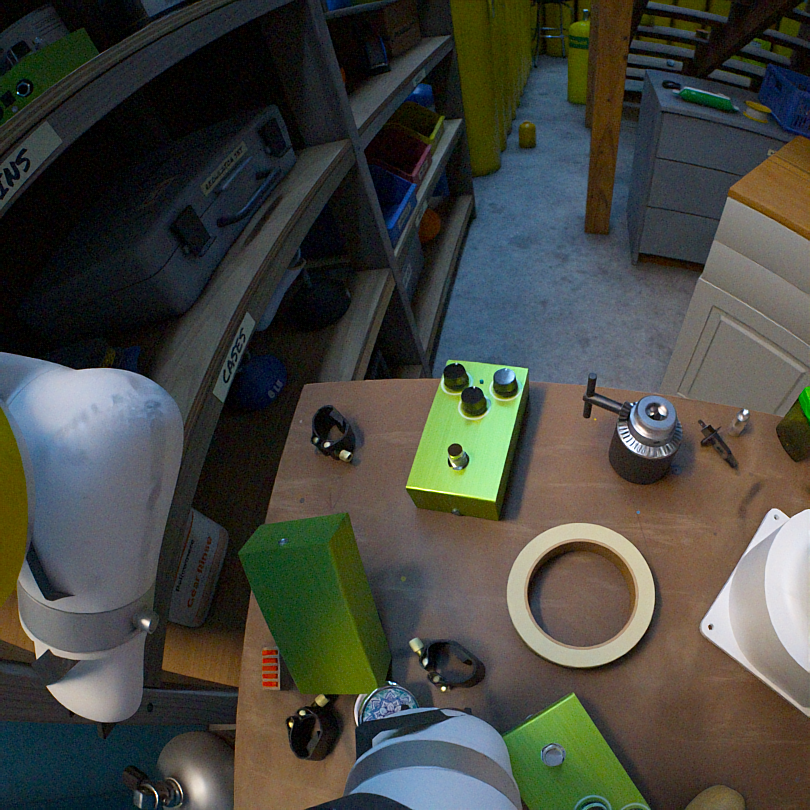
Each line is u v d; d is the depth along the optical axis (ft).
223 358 1.490
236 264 1.532
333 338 2.821
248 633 1.274
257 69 1.909
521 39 4.855
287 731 1.217
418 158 3.237
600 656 1.158
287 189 1.656
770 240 2.240
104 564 0.458
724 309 3.063
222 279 1.516
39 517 0.377
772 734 1.177
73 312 1.242
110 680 0.557
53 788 1.958
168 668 2.418
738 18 2.270
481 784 0.588
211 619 2.469
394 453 1.364
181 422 0.532
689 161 3.221
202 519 2.268
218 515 2.594
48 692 0.834
